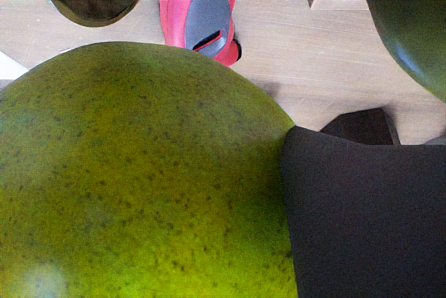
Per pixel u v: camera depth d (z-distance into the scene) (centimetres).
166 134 8.7
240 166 9.0
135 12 43.7
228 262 8.6
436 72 27.0
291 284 9.4
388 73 58.3
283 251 9.2
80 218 8.1
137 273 8.1
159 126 8.7
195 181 8.5
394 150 5.6
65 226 8.1
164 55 9.9
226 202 8.6
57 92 9.2
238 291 8.7
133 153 8.4
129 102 8.8
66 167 8.3
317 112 62.7
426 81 27.9
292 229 5.6
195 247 8.3
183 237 8.3
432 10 26.6
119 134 8.5
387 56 55.5
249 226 8.8
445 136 74.3
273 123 9.9
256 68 53.4
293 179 7.2
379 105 63.9
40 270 8.1
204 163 8.7
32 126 8.9
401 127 69.8
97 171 8.3
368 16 49.5
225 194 8.7
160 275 8.2
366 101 62.5
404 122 68.7
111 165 8.3
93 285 8.0
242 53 50.9
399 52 27.9
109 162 8.3
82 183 8.2
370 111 63.9
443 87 27.4
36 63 46.5
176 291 8.2
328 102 61.2
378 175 5.3
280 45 50.9
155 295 8.2
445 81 27.0
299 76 55.8
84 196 8.2
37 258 8.1
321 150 7.5
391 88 61.1
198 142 8.8
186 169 8.5
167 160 8.5
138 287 8.1
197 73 9.8
